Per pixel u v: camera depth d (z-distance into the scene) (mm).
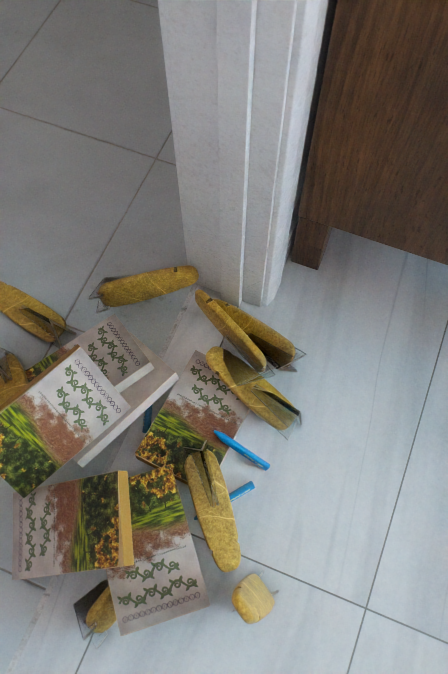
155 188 1017
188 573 725
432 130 634
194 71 560
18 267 957
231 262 817
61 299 934
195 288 942
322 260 962
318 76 697
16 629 752
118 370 824
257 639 748
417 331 913
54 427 758
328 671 734
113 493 715
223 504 778
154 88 1105
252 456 817
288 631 751
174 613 706
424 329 914
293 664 737
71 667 736
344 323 918
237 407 843
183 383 853
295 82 533
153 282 894
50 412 751
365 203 774
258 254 797
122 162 1039
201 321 919
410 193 727
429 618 757
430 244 795
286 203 708
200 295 871
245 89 539
